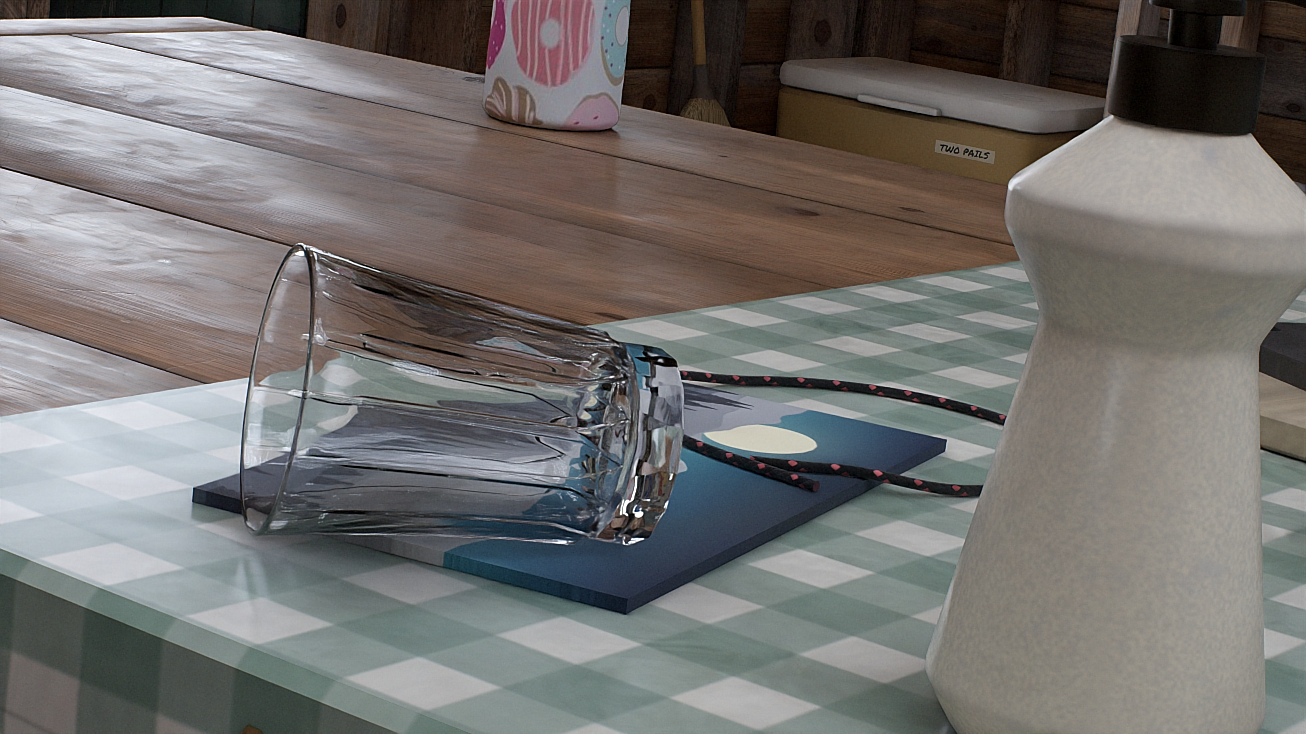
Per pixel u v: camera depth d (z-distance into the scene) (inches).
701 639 25.54
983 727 22.92
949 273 46.07
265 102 57.24
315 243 42.61
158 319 36.29
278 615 24.84
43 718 25.44
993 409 36.36
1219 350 22.29
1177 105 22.09
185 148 50.17
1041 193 22.25
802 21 238.77
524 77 57.53
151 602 24.79
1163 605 22.33
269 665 23.71
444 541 27.13
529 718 22.97
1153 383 22.24
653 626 25.75
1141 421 22.25
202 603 24.92
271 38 68.26
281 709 23.55
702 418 33.37
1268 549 30.95
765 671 24.84
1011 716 22.62
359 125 55.52
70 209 43.19
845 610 26.92
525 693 23.56
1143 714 22.36
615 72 58.15
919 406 36.05
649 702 23.69
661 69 226.68
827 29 237.31
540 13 57.20
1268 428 35.68
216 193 45.95
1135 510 22.28
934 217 52.09
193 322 36.35
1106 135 22.45
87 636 24.97
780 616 26.50
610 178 52.40
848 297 42.95
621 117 61.05
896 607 27.21
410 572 26.54
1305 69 220.27
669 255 45.02
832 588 27.59
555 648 24.81
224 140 51.59
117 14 283.23
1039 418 22.73
